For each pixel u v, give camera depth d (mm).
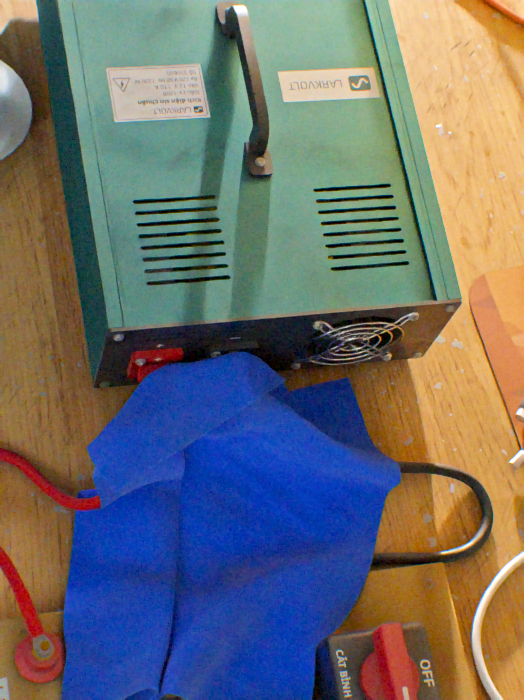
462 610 1151
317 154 1160
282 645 1097
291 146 1158
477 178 1306
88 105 1134
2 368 1156
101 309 1091
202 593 1096
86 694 1057
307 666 1087
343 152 1165
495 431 1215
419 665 1064
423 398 1214
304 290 1113
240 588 1084
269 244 1122
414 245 1145
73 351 1172
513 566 1166
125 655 1063
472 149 1316
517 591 1166
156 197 1119
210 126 1151
